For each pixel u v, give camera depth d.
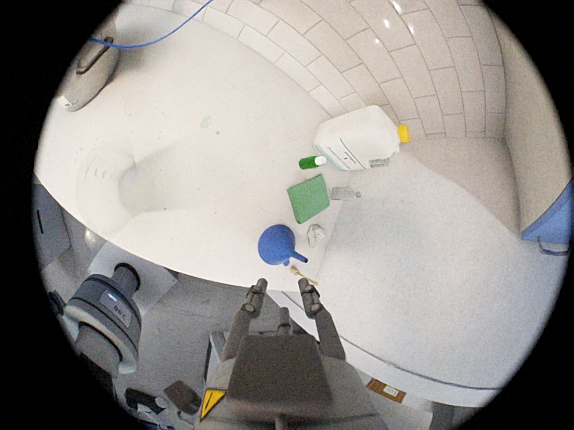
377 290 0.373
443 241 0.291
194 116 0.258
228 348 0.069
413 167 0.427
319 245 0.521
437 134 0.361
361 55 0.253
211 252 0.309
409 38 0.150
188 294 0.949
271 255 0.371
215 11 0.148
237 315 0.109
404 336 0.252
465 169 0.285
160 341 0.673
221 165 0.314
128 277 0.414
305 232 0.478
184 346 0.827
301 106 0.434
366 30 0.180
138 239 0.200
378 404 0.442
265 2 0.144
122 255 0.450
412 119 0.371
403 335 0.256
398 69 0.245
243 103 0.324
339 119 0.401
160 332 0.704
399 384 0.163
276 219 0.413
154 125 0.202
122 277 0.369
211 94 0.270
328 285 0.495
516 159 0.116
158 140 0.216
